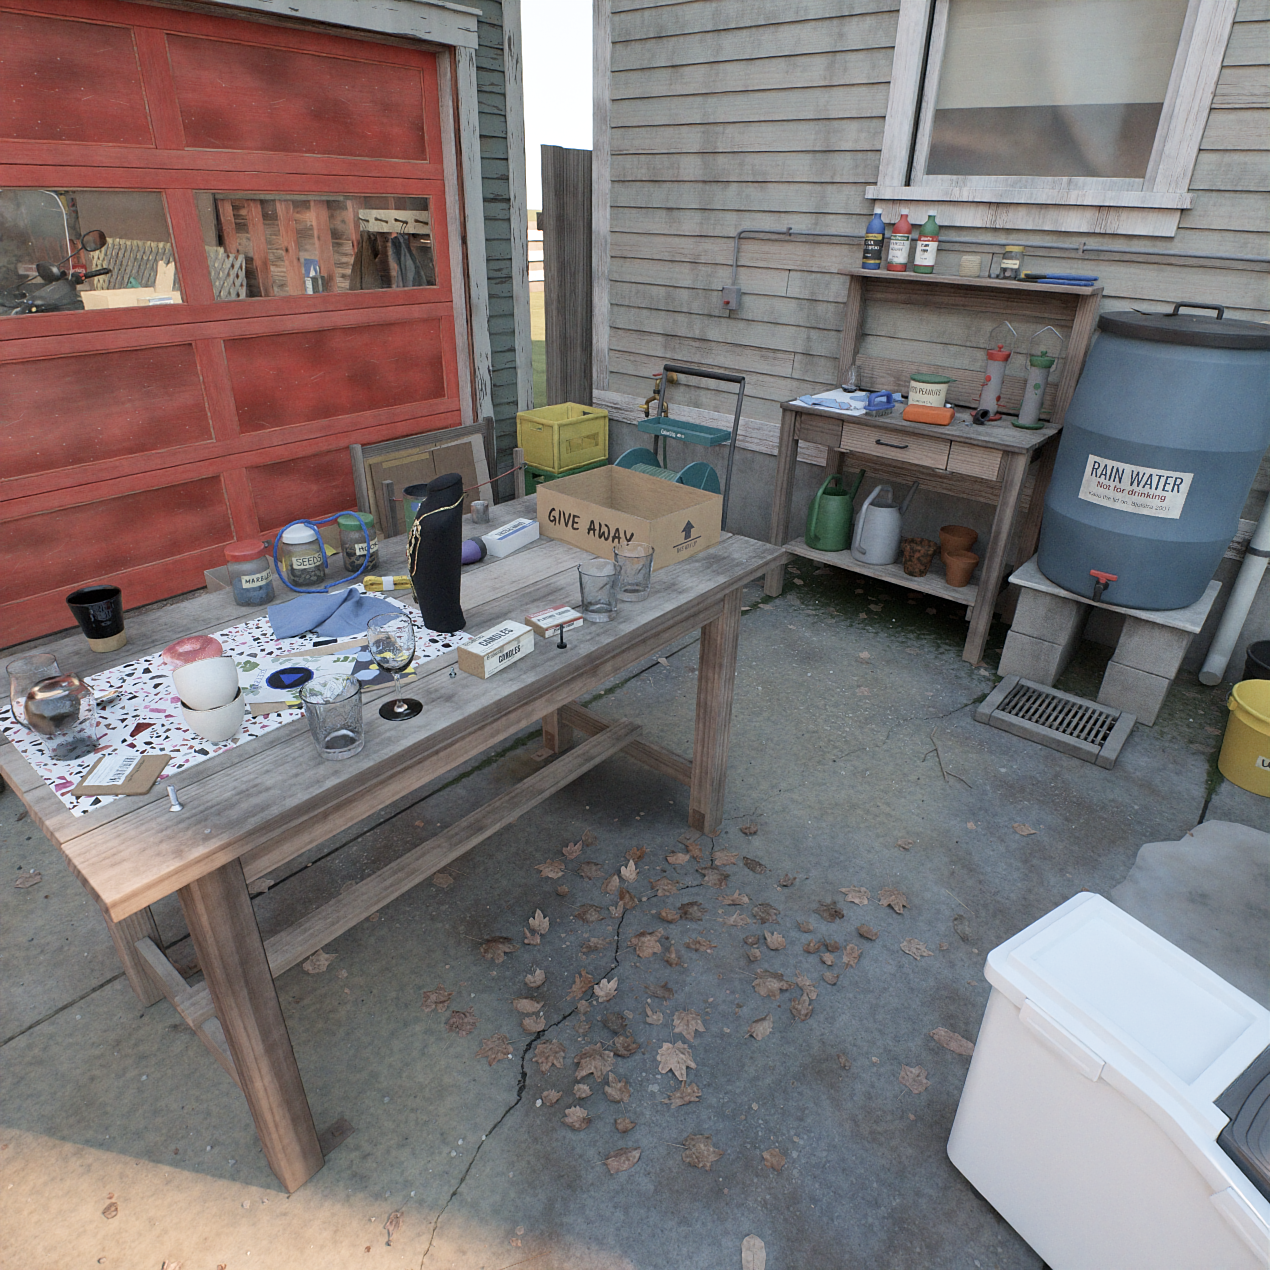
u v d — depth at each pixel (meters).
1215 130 2.566
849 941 1.932
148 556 3.349
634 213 4.053
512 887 2.058
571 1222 1.375
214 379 3.319
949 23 3.031
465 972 1.825
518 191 3.997
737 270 3.808
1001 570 2.981
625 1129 1.518
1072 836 2.279
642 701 2.849
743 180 3.627
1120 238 2.831
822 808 2.363
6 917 1.917
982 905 2.042
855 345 3.480
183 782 1.122
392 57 3.450
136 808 1.074
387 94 3.498
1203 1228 1.035
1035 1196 1.284
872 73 3.144
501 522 2.070
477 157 3.764
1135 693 2.774
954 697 2.926
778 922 1.976
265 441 3.566
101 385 3.024
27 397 2.857
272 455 3.611
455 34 3.485
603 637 1.534
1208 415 2.336
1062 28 2.822
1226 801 2.432
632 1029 1.709
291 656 1.432
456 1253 1.327
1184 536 2.490
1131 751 2.653
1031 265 3.037
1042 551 2.864
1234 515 2.512
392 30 3.274
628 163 3.974
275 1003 1.234
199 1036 1.524
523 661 1.446
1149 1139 1.073
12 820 2.217
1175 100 2.644
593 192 4.134
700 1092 1.585
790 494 3.450
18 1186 1.389
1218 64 2.484
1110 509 2.552
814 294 3.606
